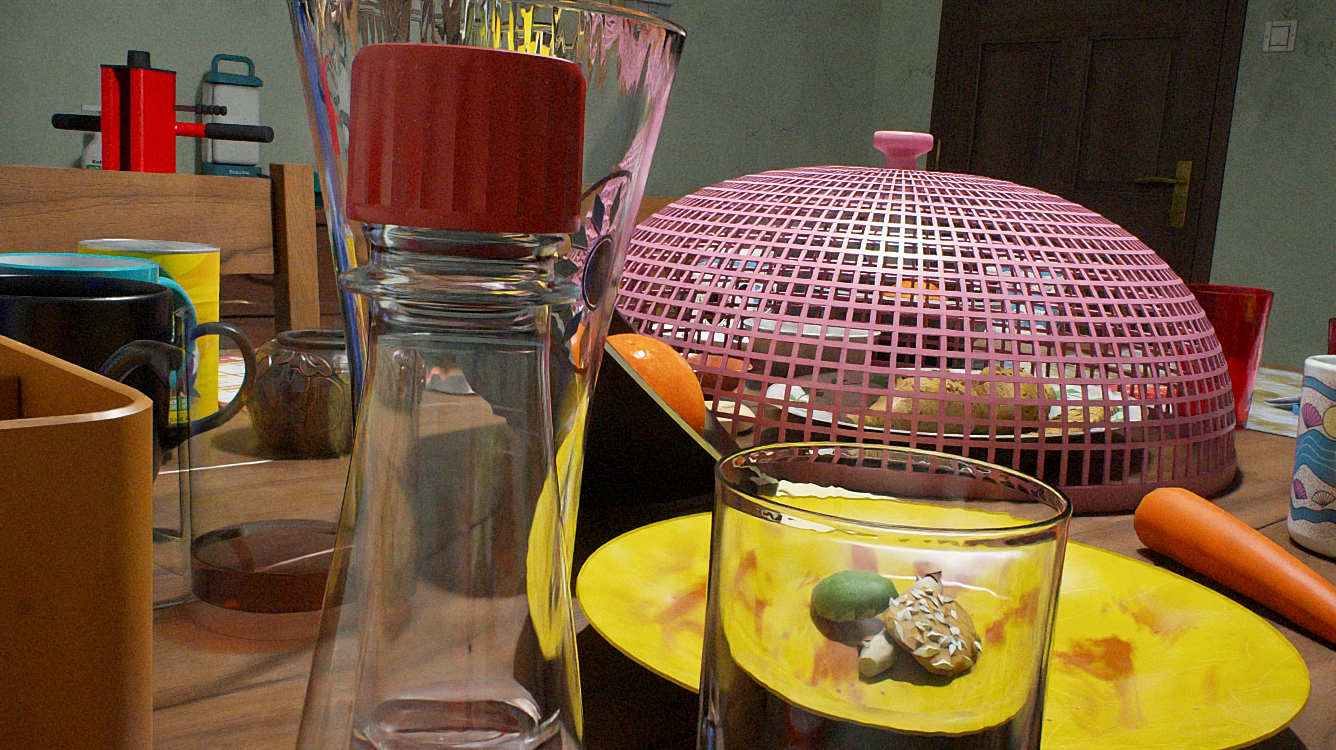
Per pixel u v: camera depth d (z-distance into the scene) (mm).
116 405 227
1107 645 428
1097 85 3715
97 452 203
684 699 384
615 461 530
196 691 366
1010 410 802
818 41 4074
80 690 207
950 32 4067
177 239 1066
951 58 4071
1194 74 3497
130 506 211
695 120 3751
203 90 2639
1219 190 3467
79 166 2570
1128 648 421
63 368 245
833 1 4092
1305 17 3283
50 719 204
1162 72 3569
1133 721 367
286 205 1115
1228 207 3459
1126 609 441
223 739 338
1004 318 652
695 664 361
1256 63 3381
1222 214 3472
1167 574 458
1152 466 784
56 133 2529
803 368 956
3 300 452
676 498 567
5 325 453
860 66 4242
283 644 406
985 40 3979
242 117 2634
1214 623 417
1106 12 3674
